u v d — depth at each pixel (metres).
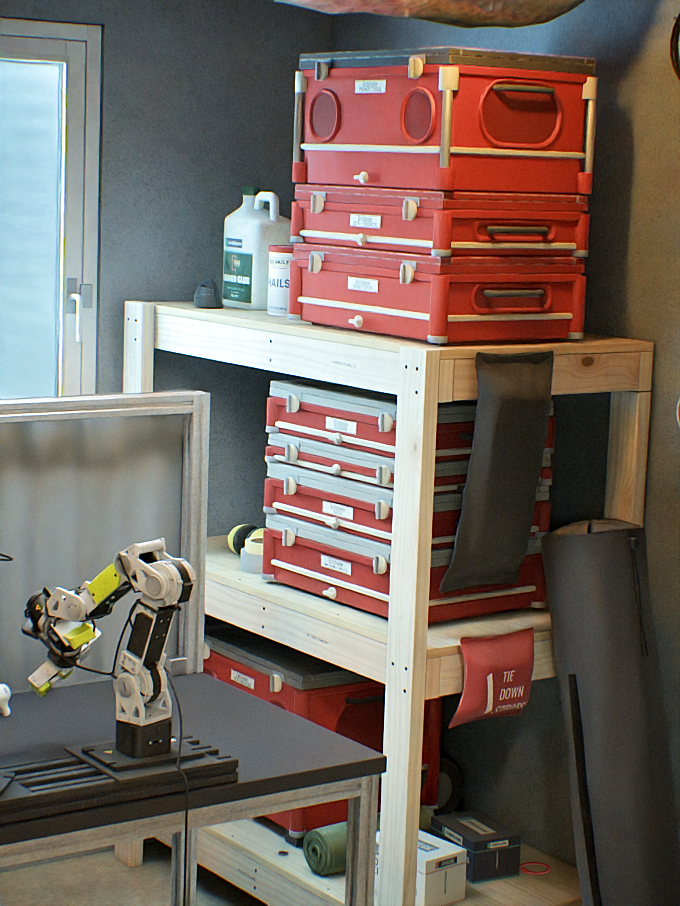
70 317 4.802
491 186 3.944
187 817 3.242
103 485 3.962
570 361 4.085
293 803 3.457
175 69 4.863
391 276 4.021
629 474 4.257
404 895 4.023
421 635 3.946
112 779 3.240
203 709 3.813
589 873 3.998
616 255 4.318
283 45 5.044
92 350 4.852
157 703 3.372
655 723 4.023
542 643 4.157
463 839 4.430
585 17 4.352
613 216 4.319
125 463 3.973
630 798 3.981
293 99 5.087
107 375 4.875
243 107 4.999
